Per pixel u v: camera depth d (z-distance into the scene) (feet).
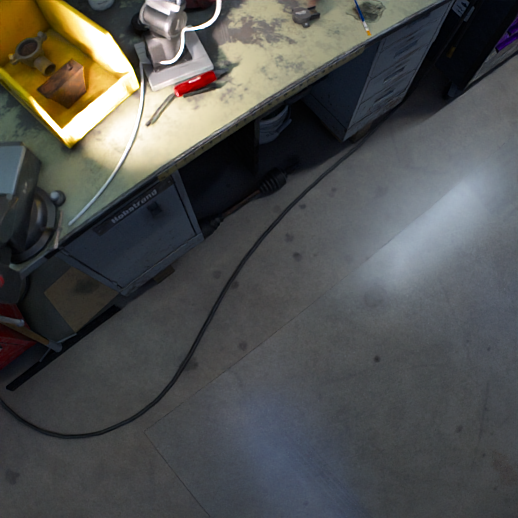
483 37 5.124
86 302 5.777
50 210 2.777
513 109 6.741
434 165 6.405
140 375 5.551
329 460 5.297
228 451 5.316
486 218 6.194
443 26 5.572
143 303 5.800
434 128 6.581
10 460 5.194
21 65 3.148
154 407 5.446
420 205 6.226
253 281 5.900
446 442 5.352
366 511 5.117
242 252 6.003
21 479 5.132
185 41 3.157
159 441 5.332
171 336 5.692
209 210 6.156
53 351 5.442
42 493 5.095
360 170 6.354
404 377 5.583
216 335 5.705
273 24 3.279
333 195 6.242
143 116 3.034
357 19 3.312
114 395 5.474
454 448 5.329
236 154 6.316
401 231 6.115
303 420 5.432
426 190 6.291
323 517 5.098
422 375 5.590
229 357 5.633
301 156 6.398
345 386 5.550
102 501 5.100
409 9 3.368
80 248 3.412
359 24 3.299
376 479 5.230
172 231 4.469
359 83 4.558
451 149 6.488
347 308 5.820
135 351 5.632
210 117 3.034
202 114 3.040
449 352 5.672
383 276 5.941
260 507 5.129
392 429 5.403
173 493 5.157
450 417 5.440
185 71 3.078
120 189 2.882
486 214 6.211
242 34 3.245
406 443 5.353
